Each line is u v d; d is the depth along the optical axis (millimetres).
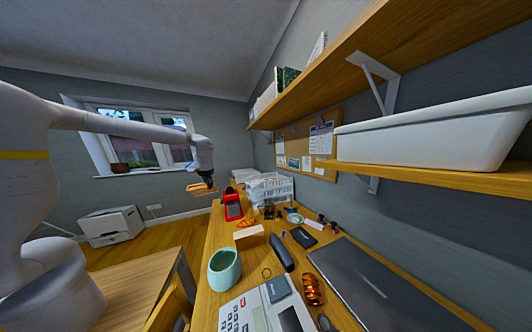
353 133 226
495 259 233
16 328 208
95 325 274
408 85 297
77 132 1074
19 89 164
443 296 289
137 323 274
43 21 646
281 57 762
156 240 1219
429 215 302
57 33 711
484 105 111
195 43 810
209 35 759
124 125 274
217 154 1637
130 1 577
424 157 154
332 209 589
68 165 1093
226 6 612
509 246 219
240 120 1672
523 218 204
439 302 278
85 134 1128
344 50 221
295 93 381
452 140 133
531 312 211
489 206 230
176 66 1014
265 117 639
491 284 241
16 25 660
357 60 243
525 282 212
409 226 340
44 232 1117
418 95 285
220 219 662
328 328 240
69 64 941
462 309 265
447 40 208
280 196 815
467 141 126
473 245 252
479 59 215
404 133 166
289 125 781
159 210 1483
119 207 1255
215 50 872
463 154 129
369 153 209
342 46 212
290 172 904
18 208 183
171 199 1514
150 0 577
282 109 525
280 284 286
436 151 145
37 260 215
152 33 733
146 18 651
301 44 592
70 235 1195
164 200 1483
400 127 168
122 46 811
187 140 418
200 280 347
